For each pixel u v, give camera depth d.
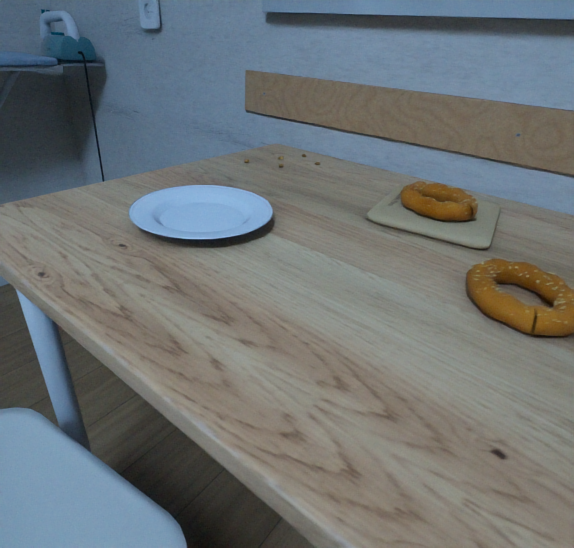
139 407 1.193
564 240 0.594
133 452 1.065
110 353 0.334
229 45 1.055
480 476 0.255
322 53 0.903
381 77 0.841
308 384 0.314
